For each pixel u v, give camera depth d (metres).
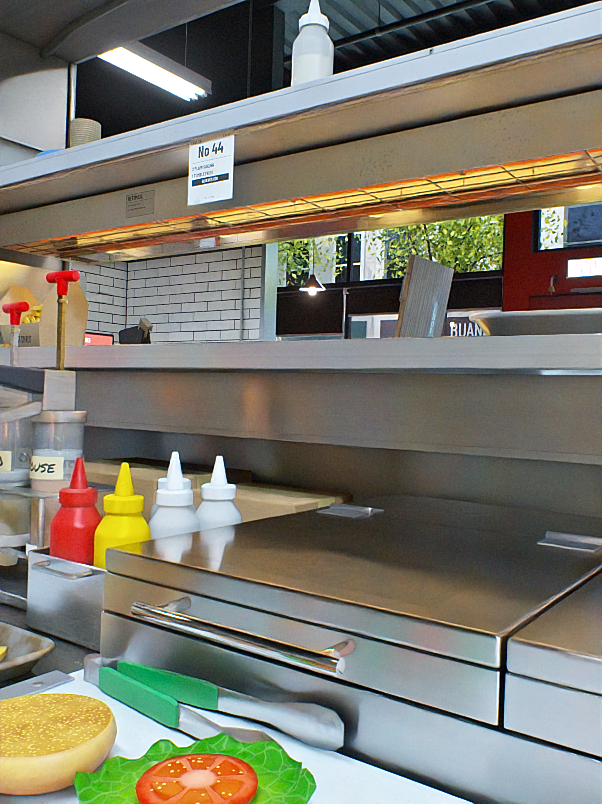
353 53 5.828
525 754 0.442
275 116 0.904
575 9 0.693
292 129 0.951
